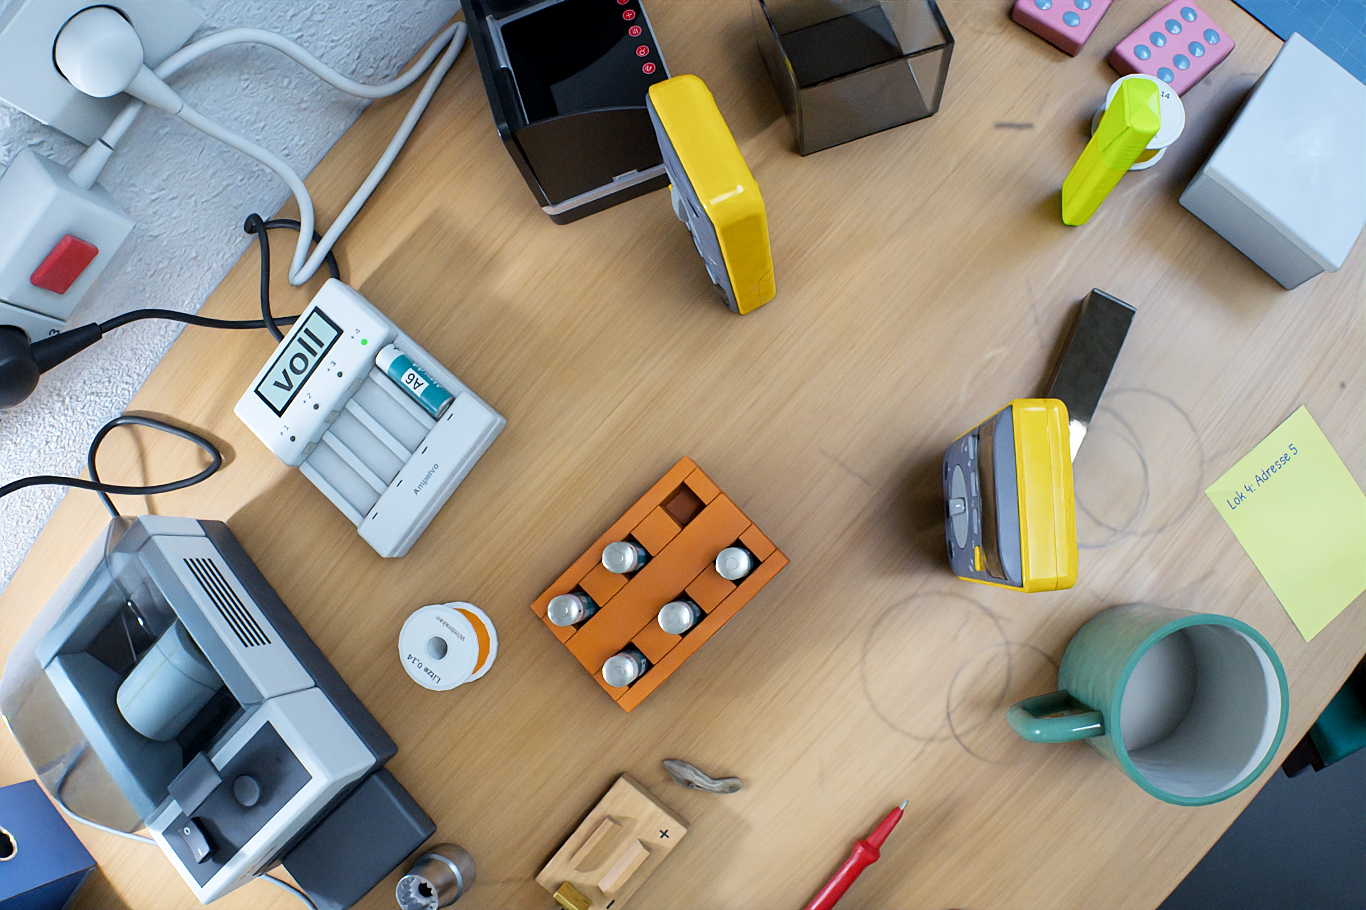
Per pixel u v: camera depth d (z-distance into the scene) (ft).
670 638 1.413
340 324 1.541
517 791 1.505
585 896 1.419
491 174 1.645
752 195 1.103
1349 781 2.660
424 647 1.456
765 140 1.573
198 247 1.607
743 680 1.472
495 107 1.246
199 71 1.322
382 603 1.581
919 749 1.416
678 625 1.325
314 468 1.566
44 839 1.550
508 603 1.546
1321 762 1.645
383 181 1.680
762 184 1.565
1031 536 0.987
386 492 1.510
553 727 1.509
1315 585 1.340
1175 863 1.324
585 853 1.413
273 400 1.542
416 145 1.678
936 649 1.431
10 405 1.197
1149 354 1.431
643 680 1.412
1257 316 1.408
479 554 1.564
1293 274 1.347
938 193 1.516
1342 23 1.427
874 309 1.510
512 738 1.518
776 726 1.455
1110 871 1.341
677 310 1.561
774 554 1.404
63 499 1.722
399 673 1.561
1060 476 0.994
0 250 1.100
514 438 1.578
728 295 1.436
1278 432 1.378
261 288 1.608
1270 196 1.257
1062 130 1.496
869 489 1.478
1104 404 1.434
